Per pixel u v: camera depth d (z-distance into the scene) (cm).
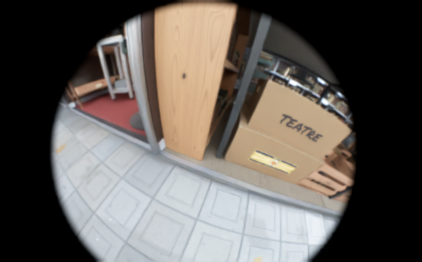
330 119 21.9
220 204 38.6
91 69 82.8
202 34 16.3
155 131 42.4
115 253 18.8
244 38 58.6
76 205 23.8
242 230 31.7
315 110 23.4
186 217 33.2
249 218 35.2
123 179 38.5
